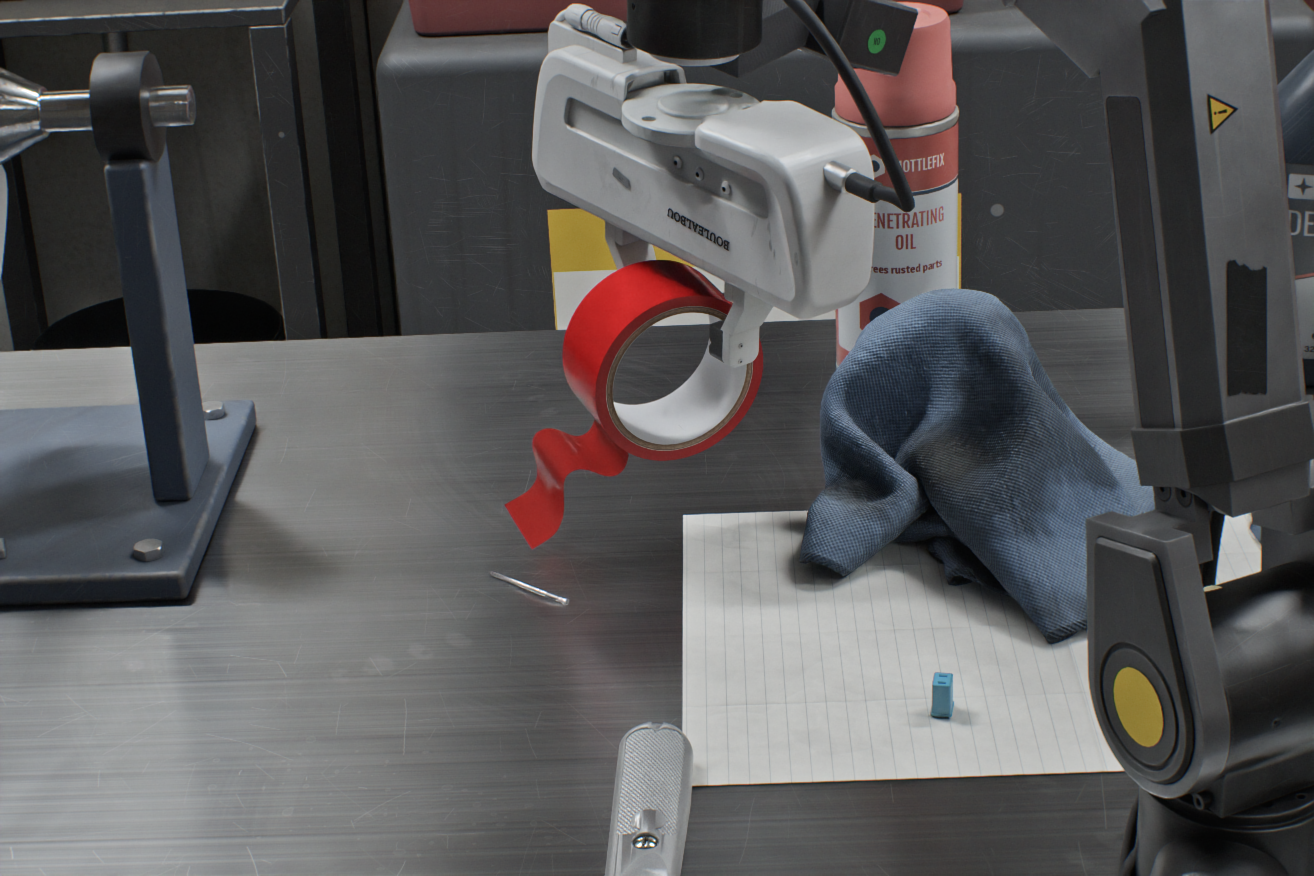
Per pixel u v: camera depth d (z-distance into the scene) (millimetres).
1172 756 728
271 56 2450
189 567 1098
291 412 1283
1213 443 710
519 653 1033
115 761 968
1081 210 2372
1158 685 725
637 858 858
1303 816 747
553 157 1102
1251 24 693
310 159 3013
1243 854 739
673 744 930
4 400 1318
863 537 1073
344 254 2969
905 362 1122
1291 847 746
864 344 1128
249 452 1239
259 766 959
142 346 1119
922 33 1191
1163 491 737
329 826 918
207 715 998
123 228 1094
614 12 2344
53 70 2967
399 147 2355
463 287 2417
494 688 1007
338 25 2844
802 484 1173
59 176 3027
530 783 939
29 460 1207
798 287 982
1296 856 749
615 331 1052
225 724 991
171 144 3006
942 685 960
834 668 1007
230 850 906
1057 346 1316
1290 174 1202
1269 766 741
